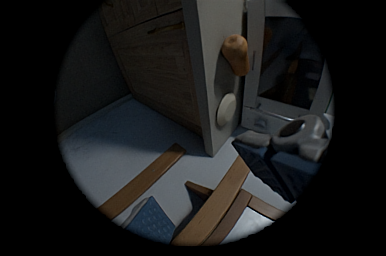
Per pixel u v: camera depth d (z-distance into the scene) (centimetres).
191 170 42.8
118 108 88.7
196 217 16.1
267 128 45.5
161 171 42.3
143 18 38.2
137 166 46.9
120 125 71.0
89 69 76.7
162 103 64.8
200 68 27.0
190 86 40.7
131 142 58.3
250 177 37.4
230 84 37.8
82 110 80.2
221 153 46.6
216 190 18.9
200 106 34.3
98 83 83.7
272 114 36.9
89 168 47.9
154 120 70.1
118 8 45.1
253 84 40.6
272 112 40.9
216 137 41.9
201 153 48.0
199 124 49.5
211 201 17.7
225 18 26.4
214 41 26.0
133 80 75.8
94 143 60.9
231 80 37.5
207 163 44.1
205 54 25.1
